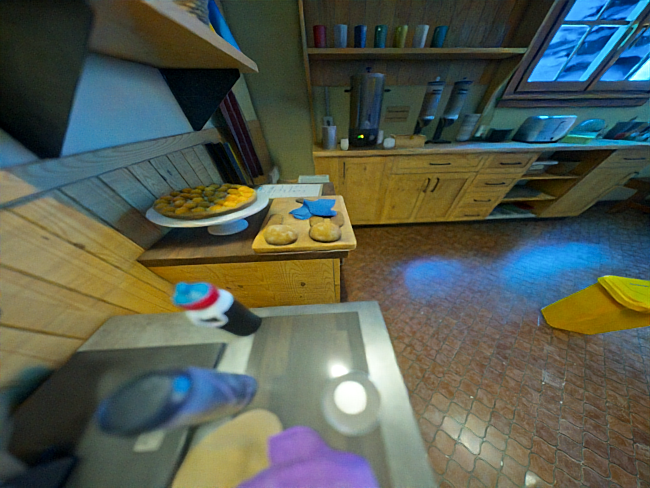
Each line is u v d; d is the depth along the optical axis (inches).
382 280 58.19
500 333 44.27
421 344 42.38
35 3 7.89
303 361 12.41
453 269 61.83
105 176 16.09
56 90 10.10
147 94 20.99
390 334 44.32
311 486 7.47
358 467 7.90
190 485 8.04
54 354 12.28
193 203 17.11
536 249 69.83
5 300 10.62
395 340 43.18
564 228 81.47
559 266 62.33
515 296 52.80
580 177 66.84
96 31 12.01
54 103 10.53
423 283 57.02
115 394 6.07
